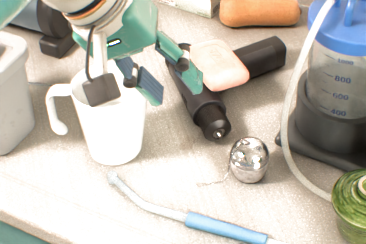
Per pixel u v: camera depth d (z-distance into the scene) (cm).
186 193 87.2
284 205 85.1
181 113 97.8
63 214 85.5
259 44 101.3
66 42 107.8
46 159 92.5
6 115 89.5
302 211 84.3
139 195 87.3
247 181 87.1
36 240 92.5
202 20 113.7
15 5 49.2
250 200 86.0
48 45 106.5
